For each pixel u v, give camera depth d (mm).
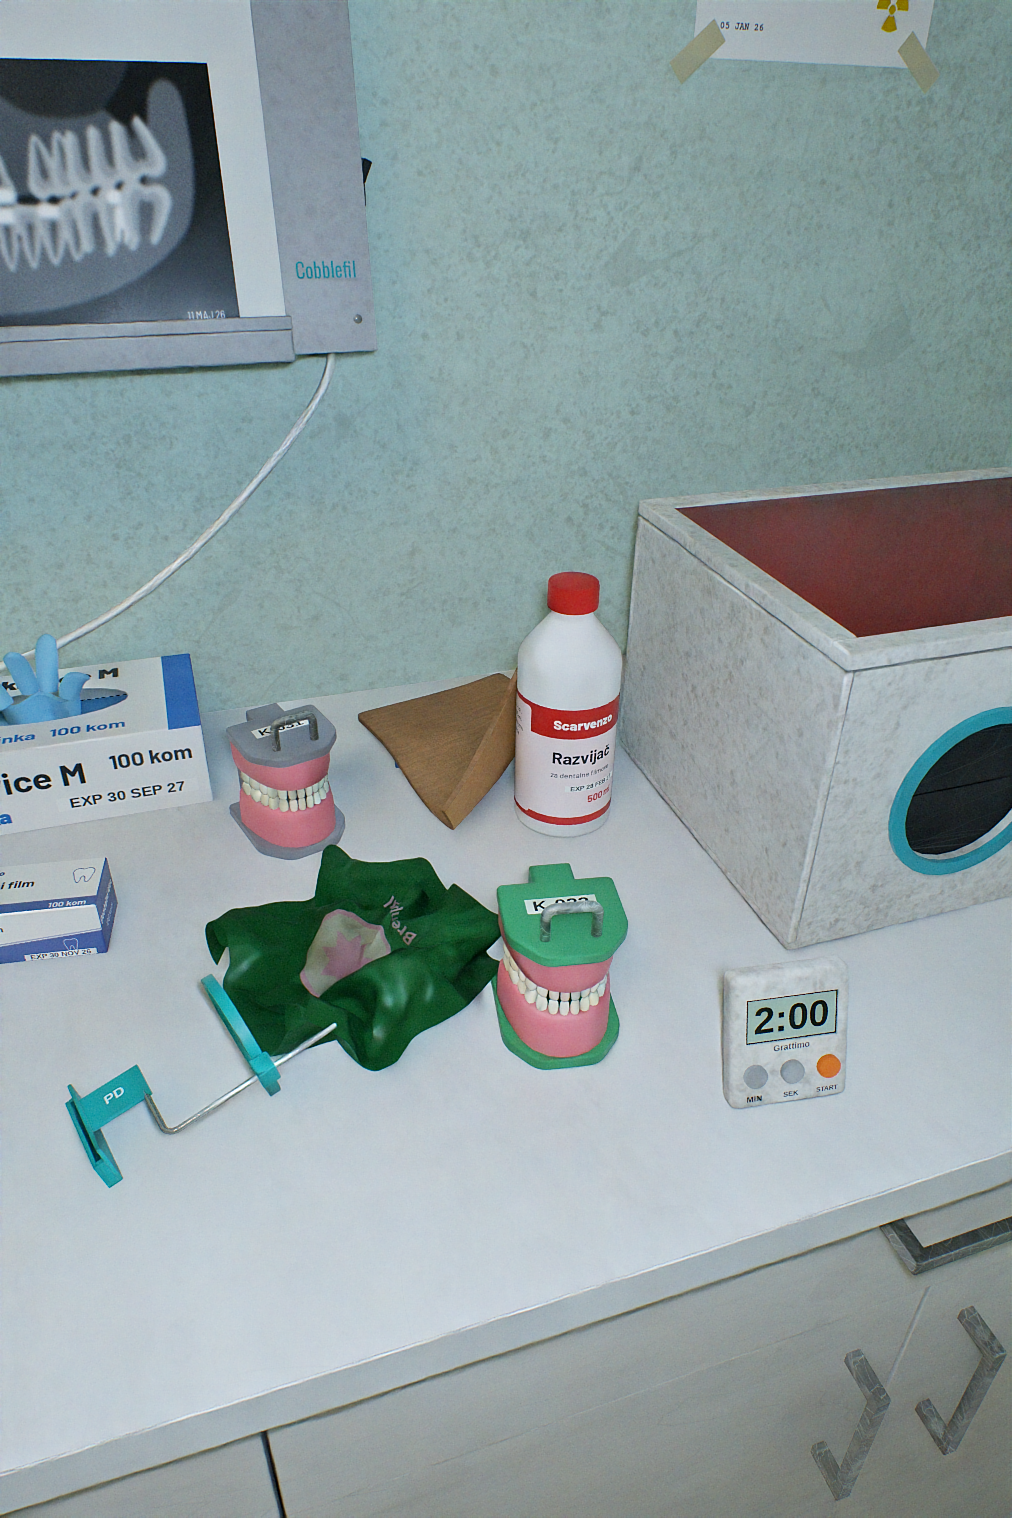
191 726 759
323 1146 532
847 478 1010
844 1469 705
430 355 822
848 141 840
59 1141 531
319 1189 511
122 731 749
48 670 769
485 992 629
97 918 636
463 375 838
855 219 877
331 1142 535
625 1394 600
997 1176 546
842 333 928
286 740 714
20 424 752
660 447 928
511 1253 484
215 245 649
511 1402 560
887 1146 538
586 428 896
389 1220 497
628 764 854
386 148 737
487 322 823
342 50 638
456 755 827
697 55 770
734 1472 725
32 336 609
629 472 931
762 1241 499
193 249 646
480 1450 581
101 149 615
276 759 693
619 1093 565
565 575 700
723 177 823
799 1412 706
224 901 697
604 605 995
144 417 777
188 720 764
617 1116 552
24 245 617
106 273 635
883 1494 862
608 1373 579
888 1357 706
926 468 1035
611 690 711
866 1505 862
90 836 756
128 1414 420
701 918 691
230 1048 587
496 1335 463
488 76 734
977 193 900
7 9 582
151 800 779
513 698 749
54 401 751
